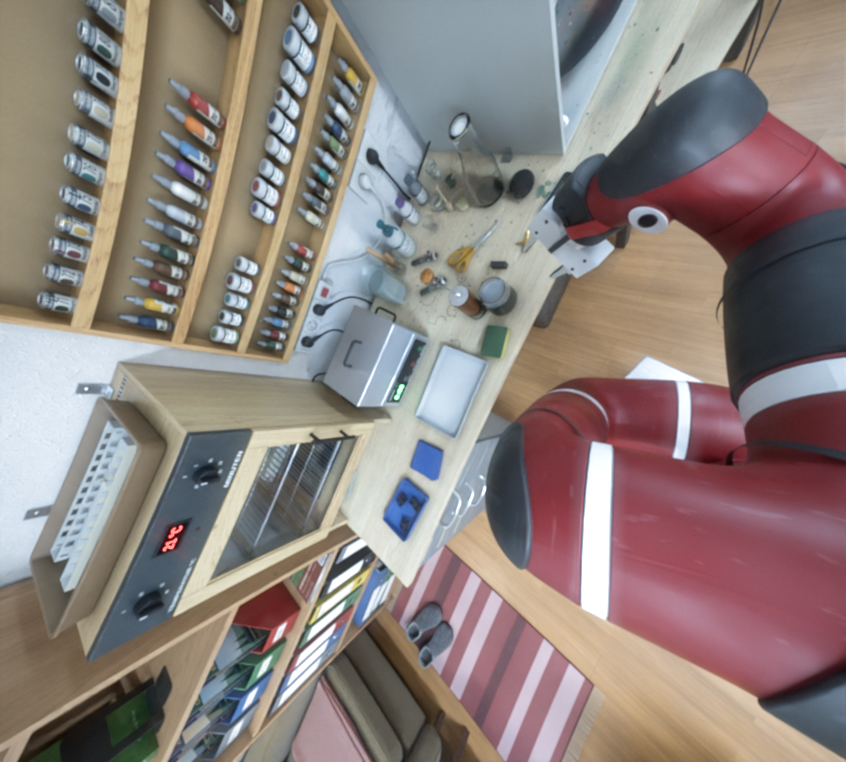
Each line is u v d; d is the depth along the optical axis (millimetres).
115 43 562
